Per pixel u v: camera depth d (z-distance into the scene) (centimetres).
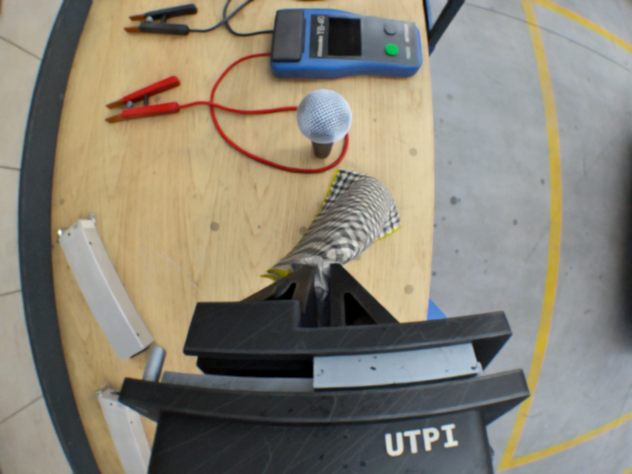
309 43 35.4
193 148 39.8
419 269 40.6
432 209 40.2
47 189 38.7
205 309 8.2
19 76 28.3
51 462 31.8
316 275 12.2
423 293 40.8
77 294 41.0
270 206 40.2
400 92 39.3
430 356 6.7
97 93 39.2
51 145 38.2
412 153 39.8
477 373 6.3
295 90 39.3
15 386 29.3
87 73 38.9
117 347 37.8
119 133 39.6
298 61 35.5
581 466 140.1
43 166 37.0
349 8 38.5
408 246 40.5
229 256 40.6
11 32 23.3
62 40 34.0
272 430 5.9
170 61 39.0
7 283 31.1
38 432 31.4
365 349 6.9
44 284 38.4
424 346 6.8
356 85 39.3
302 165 39.9
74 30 36.0
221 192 40.1
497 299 132.0
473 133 127.8
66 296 41.1
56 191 40.1
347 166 39.9
